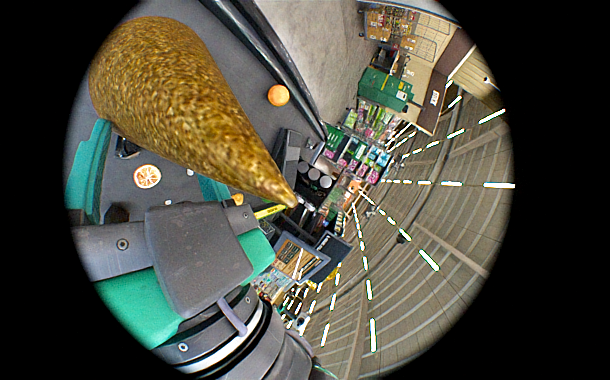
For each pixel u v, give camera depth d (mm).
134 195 153
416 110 3203
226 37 148
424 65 2853
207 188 100
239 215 83
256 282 754
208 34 125
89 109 53
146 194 175
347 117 3746
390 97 3133
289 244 635
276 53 227
